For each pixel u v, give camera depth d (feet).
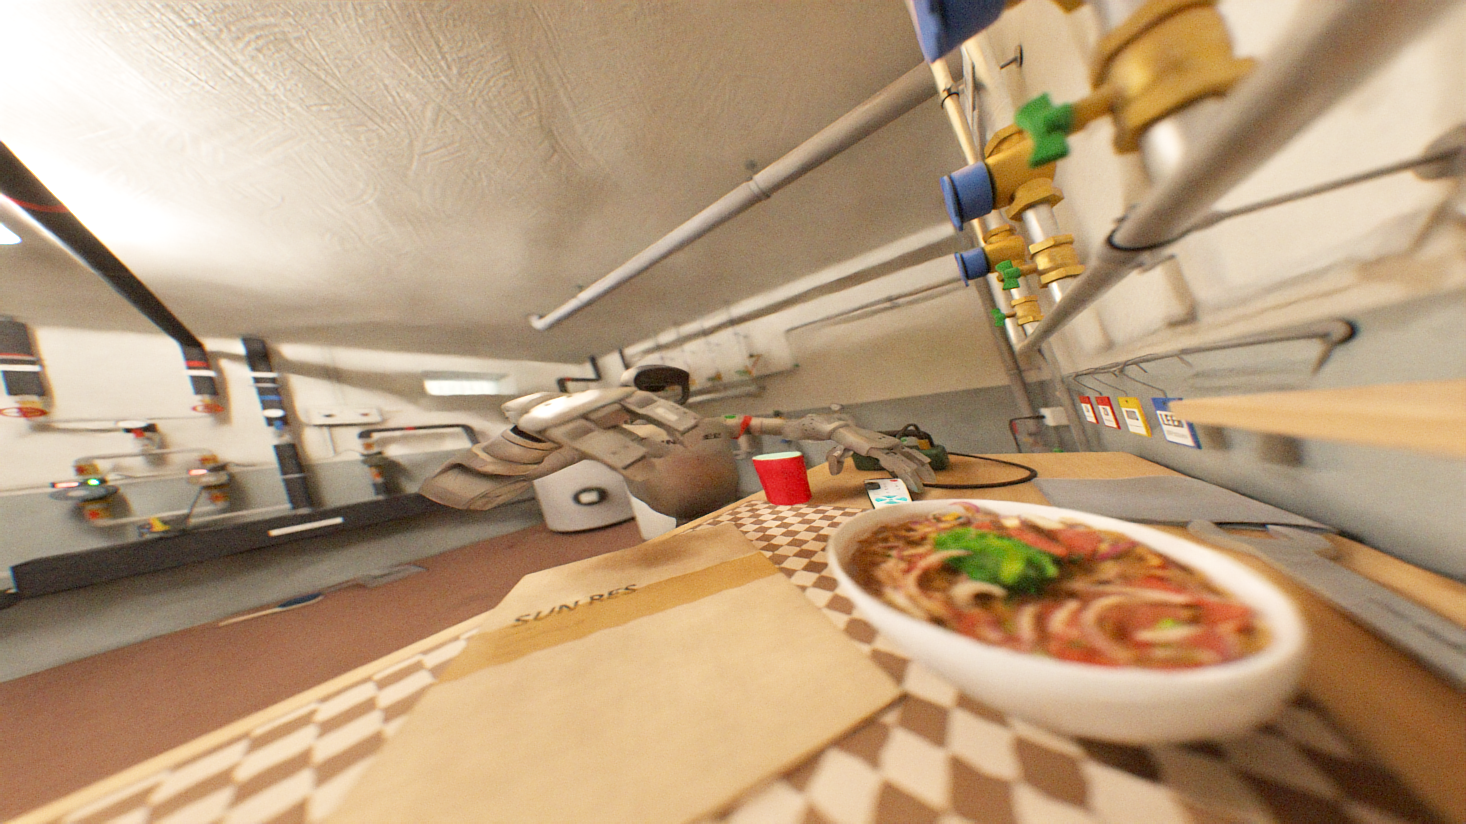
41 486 4.040
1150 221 0.490
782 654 0.543
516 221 3.302
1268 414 0.362
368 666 0.651
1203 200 0.429
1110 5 0.430
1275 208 0.678
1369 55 0.245
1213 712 0.269
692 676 0.517
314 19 1.652
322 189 2.669
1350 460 0.705
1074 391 2.542
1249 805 0.300
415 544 6.391
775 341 6.001
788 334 5.483
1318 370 0.705
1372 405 0.286
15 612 3.788
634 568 0.955
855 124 2.300
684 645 0.593
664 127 2.453
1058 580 0.494
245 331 5.143
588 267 4.348
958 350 4.382
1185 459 1.344
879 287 4.819
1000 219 1.620
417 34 1.754
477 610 4.083
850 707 0.434
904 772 0.358
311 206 2.831
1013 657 0.306
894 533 0.718
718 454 1.909
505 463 0.974
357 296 4.440
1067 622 0.388
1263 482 0.966
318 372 6.052
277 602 5.027
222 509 4.949
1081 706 0.290
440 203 2.955
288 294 4.196
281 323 4.997
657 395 8.277
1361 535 0.737
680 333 7.401
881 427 5.160
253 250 3.303
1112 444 2.136
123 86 1.839
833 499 1.497
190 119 2.043
